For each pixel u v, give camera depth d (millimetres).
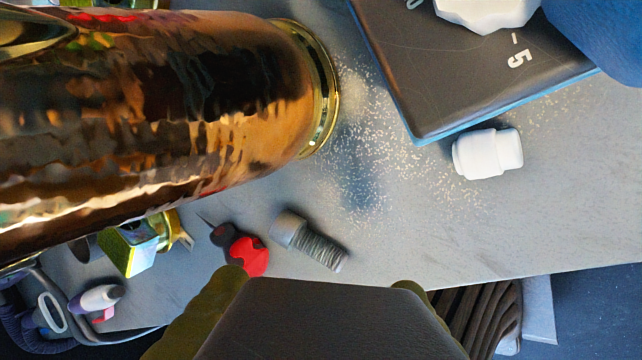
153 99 145
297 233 294
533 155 202
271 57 202
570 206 199
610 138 181
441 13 83
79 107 124
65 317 719
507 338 940
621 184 184
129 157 140
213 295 145
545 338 977
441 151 231
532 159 203
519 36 93
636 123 174
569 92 185
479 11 78
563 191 199
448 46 104
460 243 240
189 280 455
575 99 184
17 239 123
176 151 156
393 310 52
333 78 253
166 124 149
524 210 213
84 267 654
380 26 113
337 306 52
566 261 208
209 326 118
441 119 111
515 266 225
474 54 101
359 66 246
